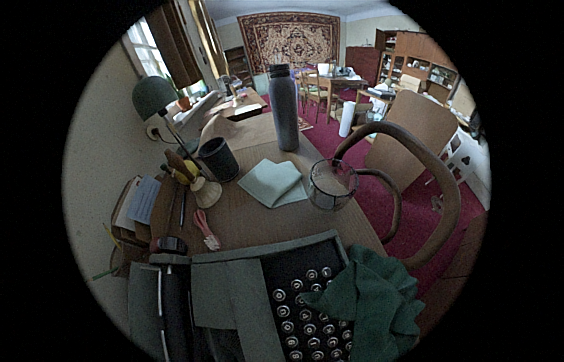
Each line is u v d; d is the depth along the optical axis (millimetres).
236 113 631
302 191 254
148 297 68
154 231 196
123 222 154
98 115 116
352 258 147
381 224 792
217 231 229
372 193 976
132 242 176
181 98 570
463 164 380
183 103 591
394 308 66
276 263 163
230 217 245
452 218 69
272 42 2589
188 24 612
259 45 2601
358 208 210
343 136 1551
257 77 3269
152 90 216
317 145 1510
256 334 65
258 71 3353
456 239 409
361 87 1335
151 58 412
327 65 1472
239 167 329
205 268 108
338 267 143
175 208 285
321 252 162
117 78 143
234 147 404
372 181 1052
